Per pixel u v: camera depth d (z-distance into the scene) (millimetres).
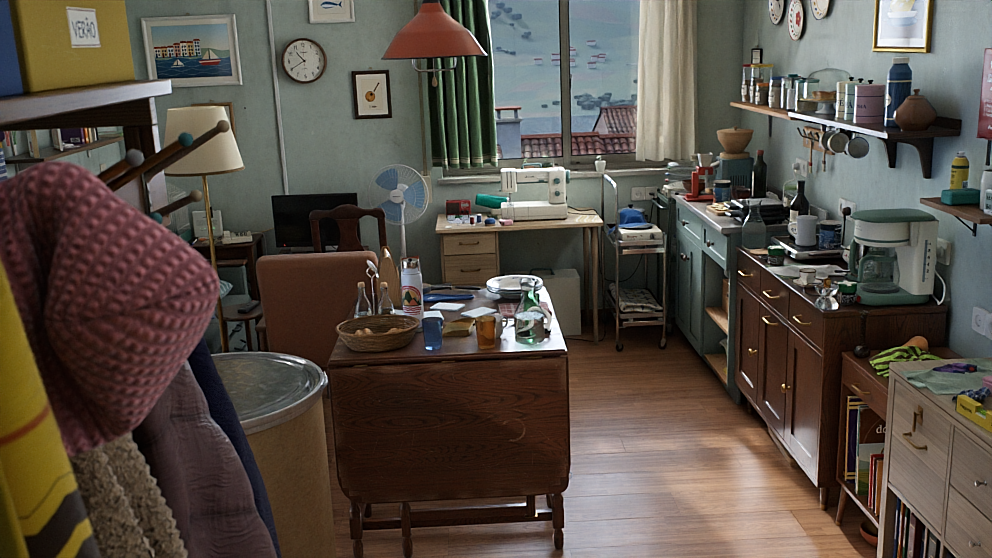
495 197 5644
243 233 5622
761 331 4013
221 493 1104
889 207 3743
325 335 4075
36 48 922
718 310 4833
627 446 4147
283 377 2525
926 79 3393
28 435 568
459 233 5311
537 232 5850
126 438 929
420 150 5699
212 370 1258
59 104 888
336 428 3155
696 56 5586
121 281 659
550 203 5402
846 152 3718
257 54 5528
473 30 5348
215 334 4577
